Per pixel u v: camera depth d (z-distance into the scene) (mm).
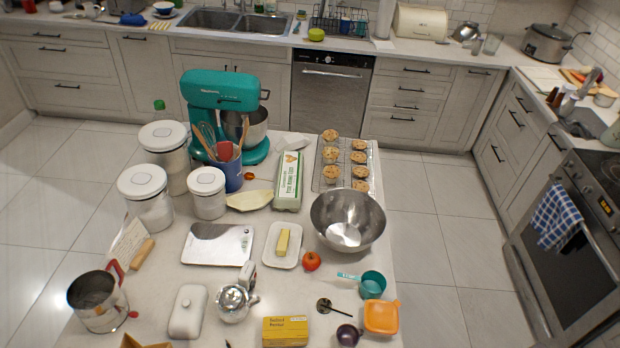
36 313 1889
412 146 3194
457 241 2500
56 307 1924
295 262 1180
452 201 2793
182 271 1137
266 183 1463
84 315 899
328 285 1144
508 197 2492
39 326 1841
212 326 1016
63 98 2971
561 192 1794
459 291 2207
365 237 1279
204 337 992
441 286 2224
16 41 2643
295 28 2640
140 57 2694
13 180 2575
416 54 2561
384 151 3194
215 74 1387
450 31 2980
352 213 1336
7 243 2187
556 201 1802
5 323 1835
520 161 2402
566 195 1771
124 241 1102
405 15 2731
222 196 1279
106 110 3022
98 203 2485
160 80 2817
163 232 1242
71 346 942
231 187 1385
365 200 1304
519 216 2354
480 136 2999
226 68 2673
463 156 3236
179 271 1136
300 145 1627
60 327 1848
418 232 2533
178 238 1229
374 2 2907
